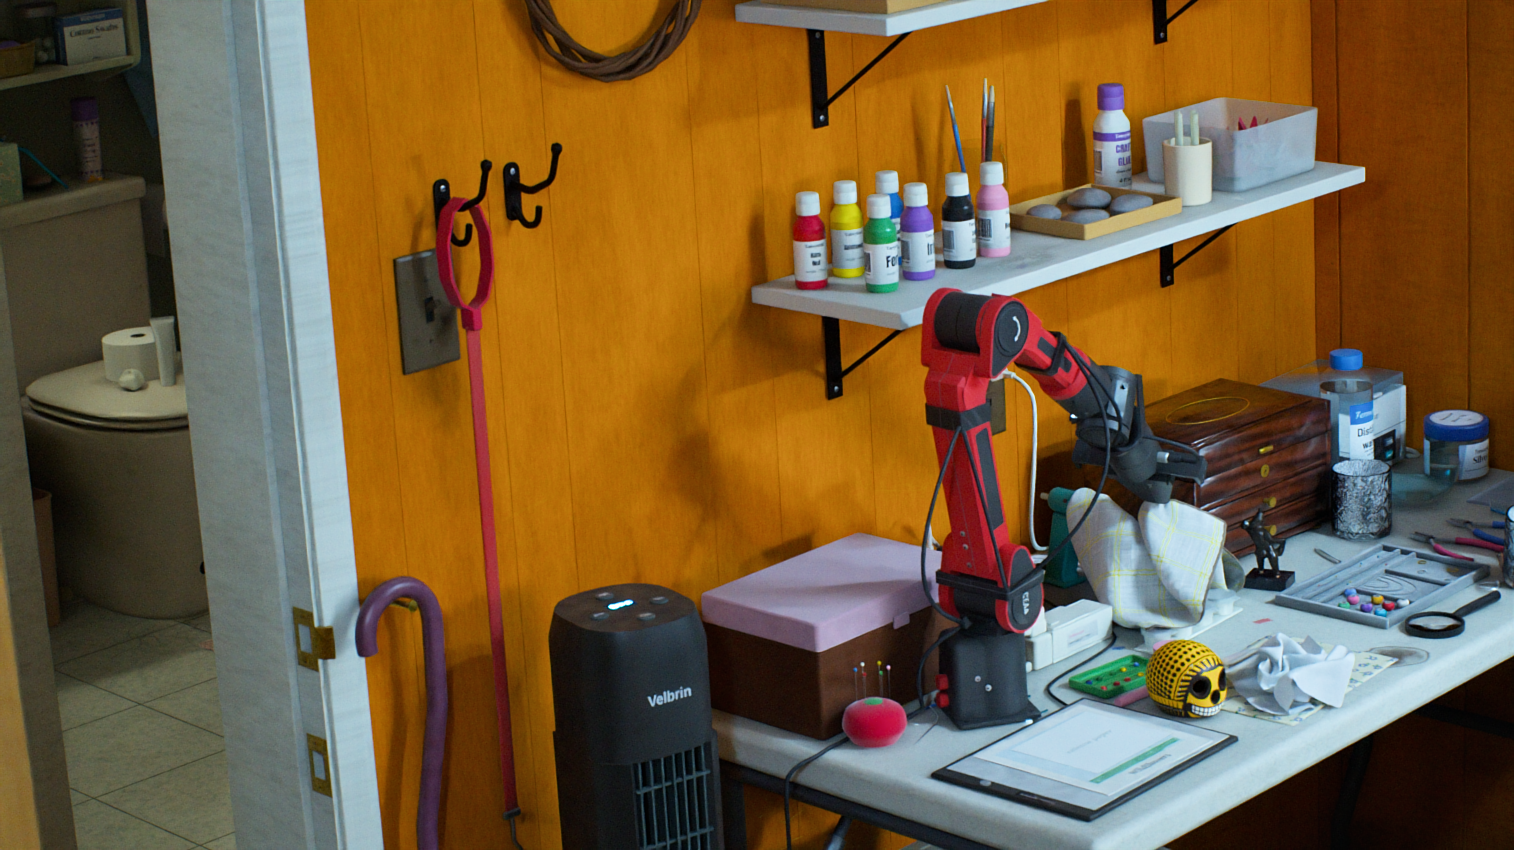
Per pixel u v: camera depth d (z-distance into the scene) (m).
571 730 3.101
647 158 3.270
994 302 3.149
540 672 3.270
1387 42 3.991
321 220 2.967
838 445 3.543
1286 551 3.736
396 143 3.032
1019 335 3.167
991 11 3.284
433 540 3.140
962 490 3.202
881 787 3.153
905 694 3.331
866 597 3.285
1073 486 3.856
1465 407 4.034
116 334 6.060
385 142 3.022
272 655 3.094
